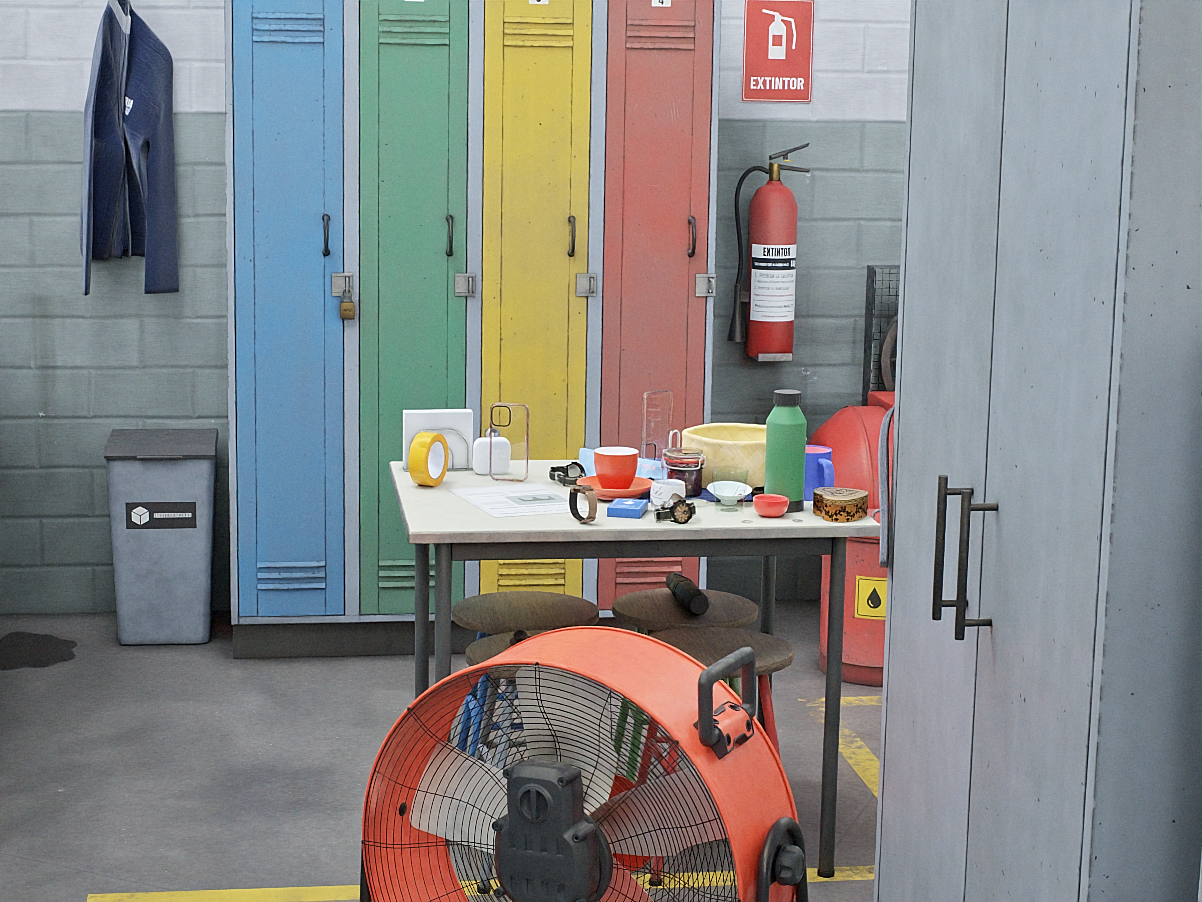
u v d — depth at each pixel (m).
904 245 2.954
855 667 5.811
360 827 4.685
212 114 6.199
